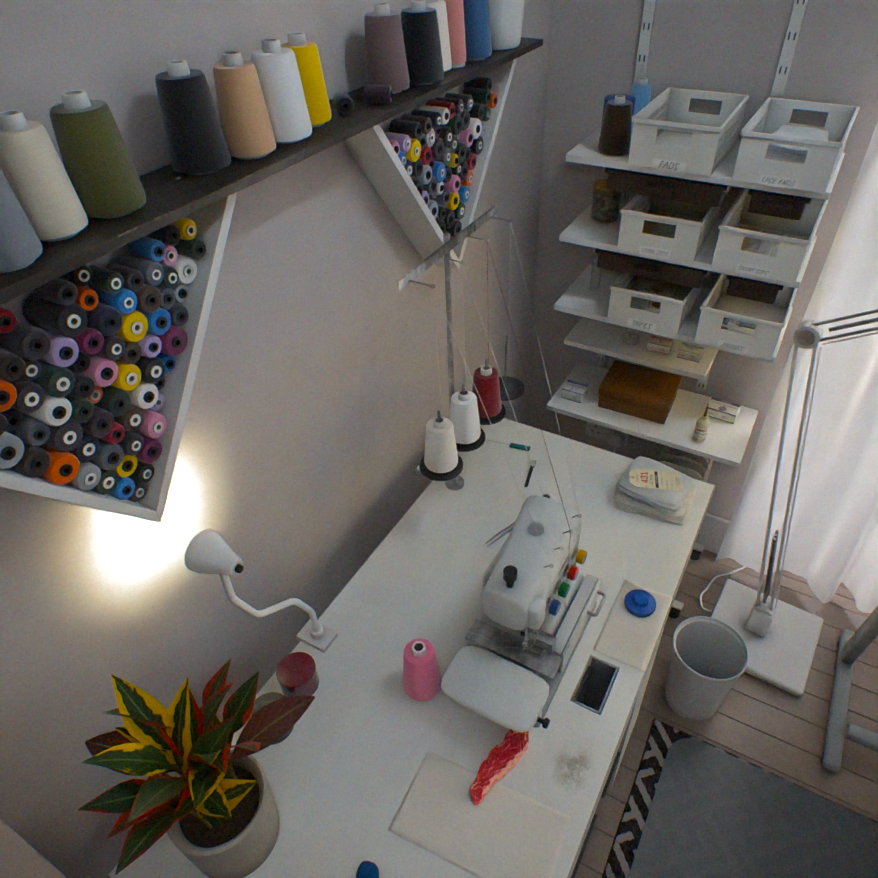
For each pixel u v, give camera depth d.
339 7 1.009
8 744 0.881
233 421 1.076
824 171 1.288
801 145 1.283
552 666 1.096
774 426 1.918
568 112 1.743
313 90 0.902
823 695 1.941
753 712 1.907
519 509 1.495
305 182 1.057
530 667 1.096
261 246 1.015
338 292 1.218
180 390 0.855
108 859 1.125
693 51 1.531
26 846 0.763
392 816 1.017
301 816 1.020
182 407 0.859
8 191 0.589
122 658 1.016
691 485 1.471
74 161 0.659
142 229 0.693
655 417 1.906
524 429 1.705
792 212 1.372
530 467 1.590
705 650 1.911
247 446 1.124
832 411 1.789
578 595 1.208
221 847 0.878
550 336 2.174
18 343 0.670
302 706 0.923
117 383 0.783
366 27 1.007
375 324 1.358
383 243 1.297
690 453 1.924
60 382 0.711
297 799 1.039
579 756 1.079
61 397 0.722
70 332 0.711
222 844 0.883
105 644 0.978
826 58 1.421
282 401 1.170
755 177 1.354
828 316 1.692
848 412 1.779
